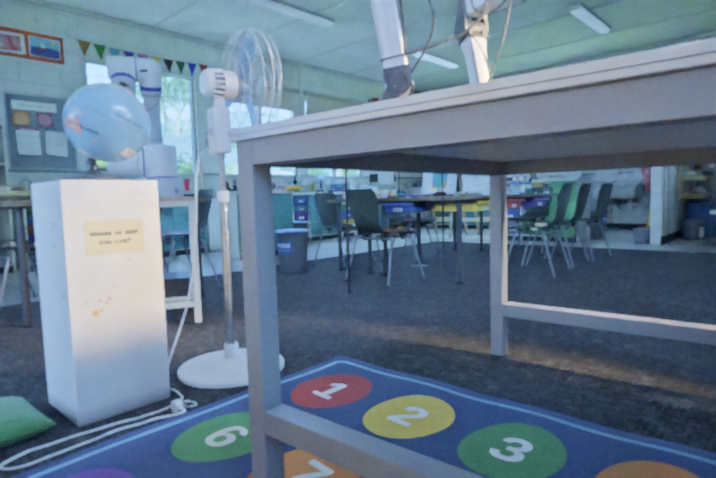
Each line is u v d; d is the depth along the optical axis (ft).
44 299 5.097
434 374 5.790
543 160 5.664
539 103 1.923
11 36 16.915
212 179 22.799
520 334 7.328
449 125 2.180
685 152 4.789
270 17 19.734
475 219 24.160
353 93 29.633
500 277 6.114
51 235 4.767
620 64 1.702
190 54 21.804
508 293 10.375
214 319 8.853
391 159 4.227
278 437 3.128
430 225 33.015
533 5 19.309
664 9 20.164
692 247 17.482
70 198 4.556
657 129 3.195
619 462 3.751
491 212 6.121
